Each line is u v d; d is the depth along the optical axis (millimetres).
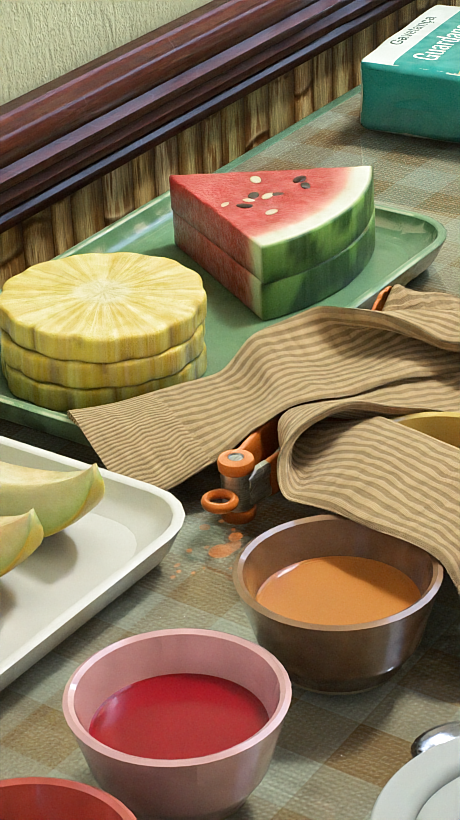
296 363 959
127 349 962
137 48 1188
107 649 751
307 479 858
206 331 1048
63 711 721
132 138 1195
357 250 1088
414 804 548
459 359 967
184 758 720
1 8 1097
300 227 1053
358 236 1087
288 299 1056
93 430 933
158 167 1246
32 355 974
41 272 1022
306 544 822
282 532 817
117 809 673
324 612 793
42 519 862
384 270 1101
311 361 964
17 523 819
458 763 561
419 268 1090
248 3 1263
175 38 1211
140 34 1205
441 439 893
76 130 1146
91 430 933
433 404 933
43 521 862
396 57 1266
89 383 967
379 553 820
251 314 1063
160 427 930
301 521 821
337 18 1349
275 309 1055
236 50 1255
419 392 942
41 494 860
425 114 1261
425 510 817
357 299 1043
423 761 561
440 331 955
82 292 999
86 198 1193
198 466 912
